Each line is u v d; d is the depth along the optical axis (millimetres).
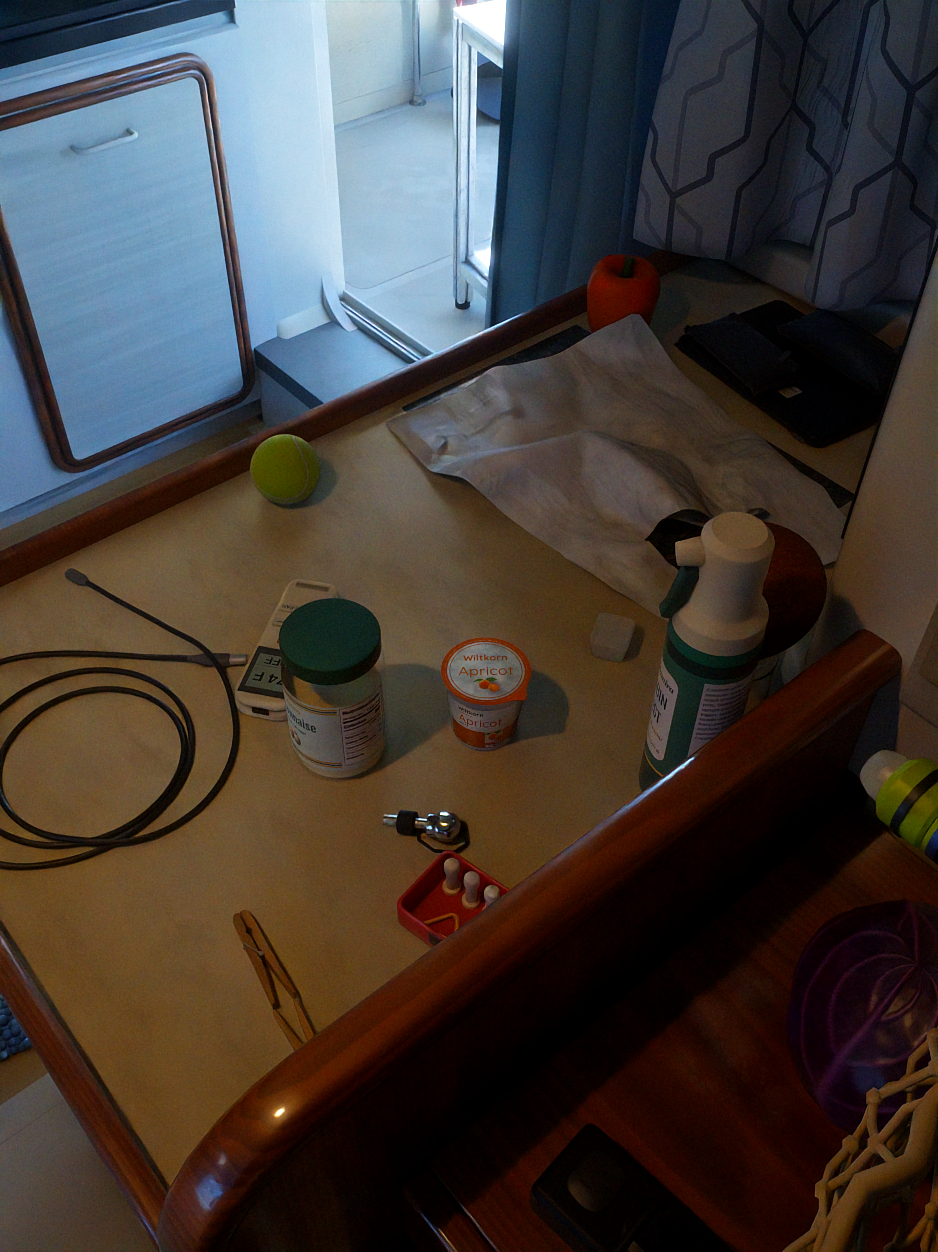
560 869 695
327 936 818
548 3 1295
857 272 1210
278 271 2516
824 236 1208
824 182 1284
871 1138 269
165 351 2414
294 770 916
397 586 1059
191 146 2193
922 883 881
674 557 1088
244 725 947
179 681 978
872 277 1220
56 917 826
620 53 1235
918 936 701
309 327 2627
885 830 913
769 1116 760
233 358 2539
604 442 1104
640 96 1264
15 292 2138
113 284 2249
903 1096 666
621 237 1377
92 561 1077
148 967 800
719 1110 762
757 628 753
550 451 1111
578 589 1058
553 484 1120
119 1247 1517
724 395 1267
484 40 2511
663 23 1226
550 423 1205
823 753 854
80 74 2002
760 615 755
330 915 829
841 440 1214
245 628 1021
